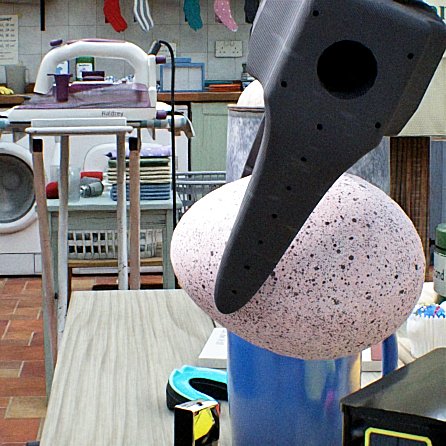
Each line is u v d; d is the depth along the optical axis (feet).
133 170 7.104
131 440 2.289
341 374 2.058
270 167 0.911
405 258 1.050
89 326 3.353
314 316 1.029
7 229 17.665
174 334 3.249
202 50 19.581
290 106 0.881
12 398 11.132
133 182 7.184
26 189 19.037
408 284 1.054
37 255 17.913
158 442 2.277
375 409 1.491
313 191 0.918
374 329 1.053
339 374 2.055
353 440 1.521
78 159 17.779
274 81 0.877
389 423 1.485
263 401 2.052
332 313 1.028
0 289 16.975
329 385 2.045
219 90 17.910
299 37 0.862
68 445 2.253
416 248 1.069
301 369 2.027
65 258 8.168
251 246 0.967
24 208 19.095
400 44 0.858
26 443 9.504
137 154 7.005
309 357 1.081
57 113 6.017
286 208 0.934
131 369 2.856
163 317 3.479
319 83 0.873
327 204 1.037
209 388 2.583
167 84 18.150
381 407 1.492
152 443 2.270
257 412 2.065
